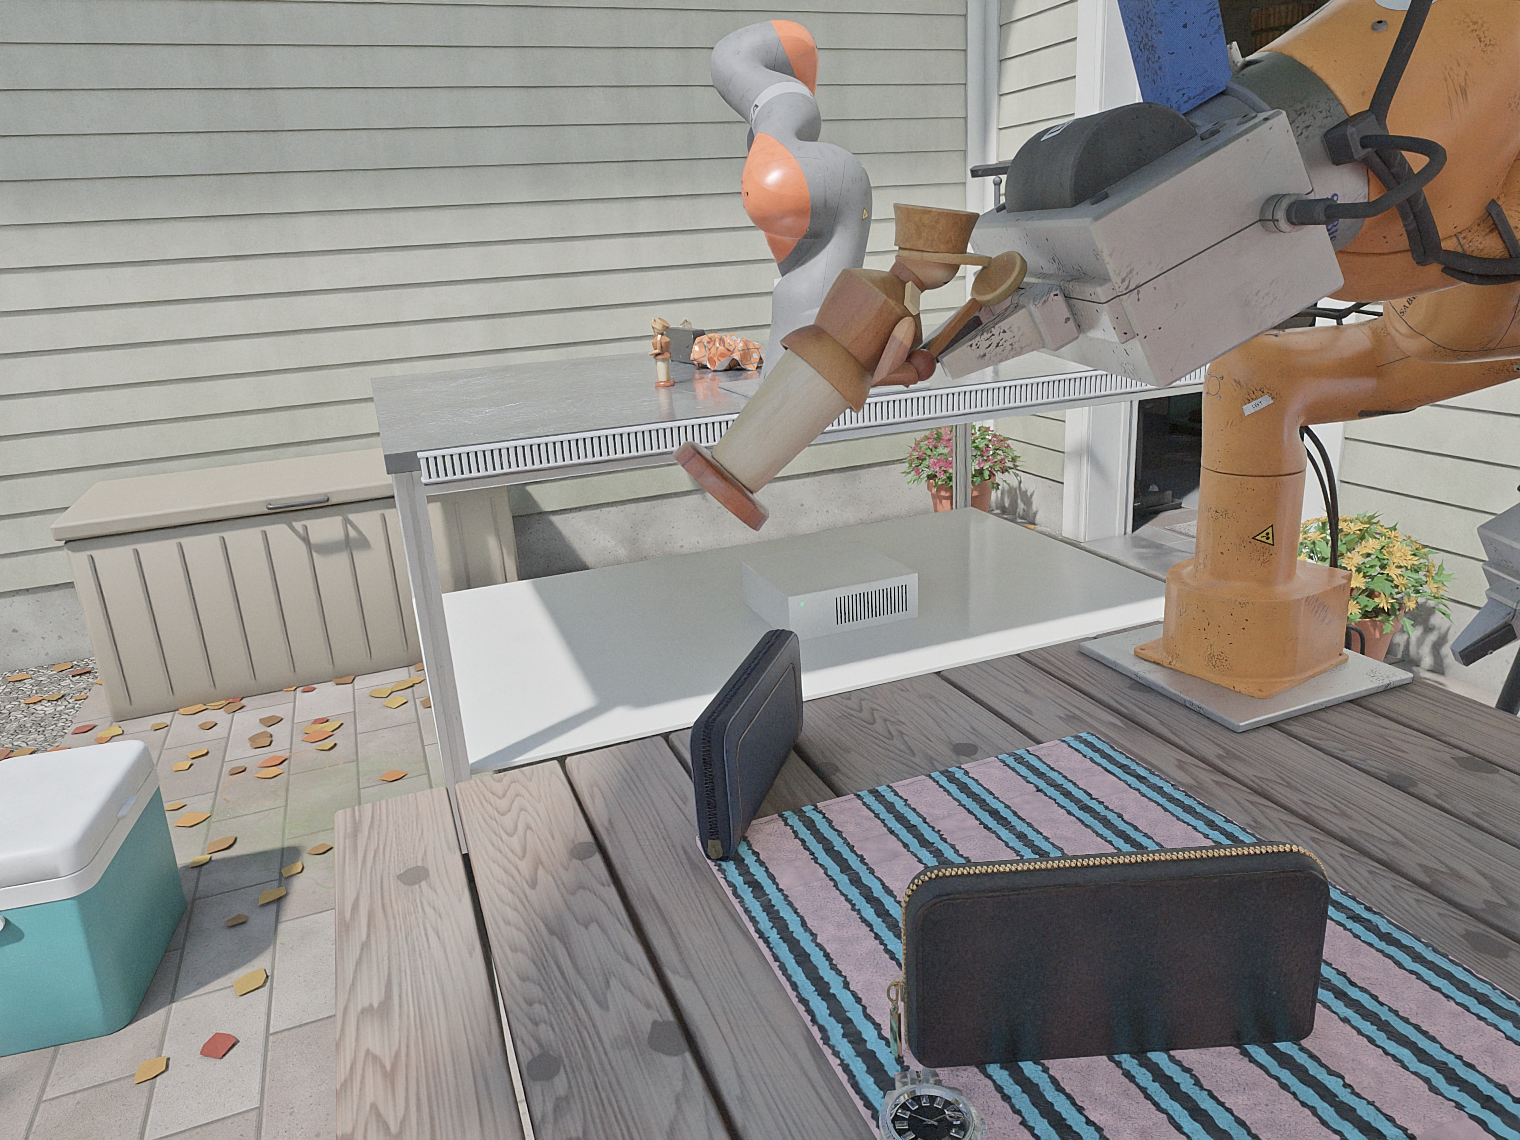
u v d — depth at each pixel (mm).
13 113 2778
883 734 828
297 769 2404
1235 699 832
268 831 2147
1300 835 662
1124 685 889
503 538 2974
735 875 650
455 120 3184
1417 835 655
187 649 2732
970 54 3754
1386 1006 512
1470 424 2363
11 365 2923
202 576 2700
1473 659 481
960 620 2426
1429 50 335
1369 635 2330
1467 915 580
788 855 667
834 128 3648
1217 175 309
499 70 3196
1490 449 2327
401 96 3116
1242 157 308
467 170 3238
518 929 617
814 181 1846
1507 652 2374
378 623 2903
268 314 3131
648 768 797
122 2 2807
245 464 3154
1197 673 874
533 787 779
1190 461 4838
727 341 2462
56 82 2794
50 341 2940
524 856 691
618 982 568
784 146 1873
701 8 3371
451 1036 536
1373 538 2347
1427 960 541
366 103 3085
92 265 2935
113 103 2856
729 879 646
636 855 685
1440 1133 441
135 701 2717
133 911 1670
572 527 3667
